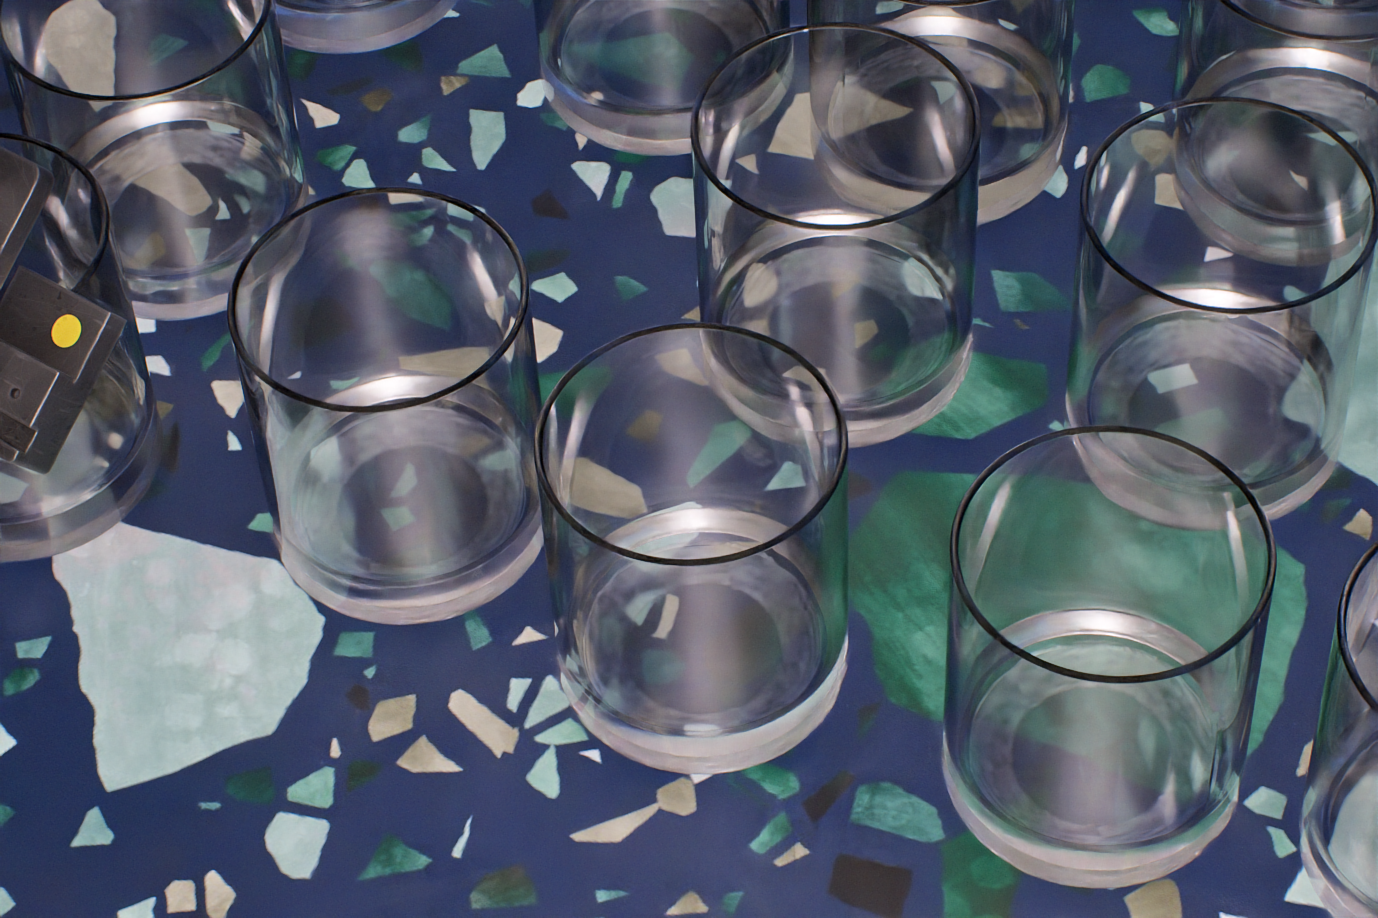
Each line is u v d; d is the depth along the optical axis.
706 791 0.899
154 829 0.898
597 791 0.901
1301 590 0.934
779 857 0.885
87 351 0.853
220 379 0.998
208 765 0.910
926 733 0.909
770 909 0.875
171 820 0.900
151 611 0.944
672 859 0.886
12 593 0.950
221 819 0.899
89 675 0.931
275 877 0.887
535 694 0.921
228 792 0.905
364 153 1.055
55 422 0.853
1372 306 1.000
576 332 1.004
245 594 0.947
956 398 0.983
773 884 0.880
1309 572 0.938
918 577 0.942
